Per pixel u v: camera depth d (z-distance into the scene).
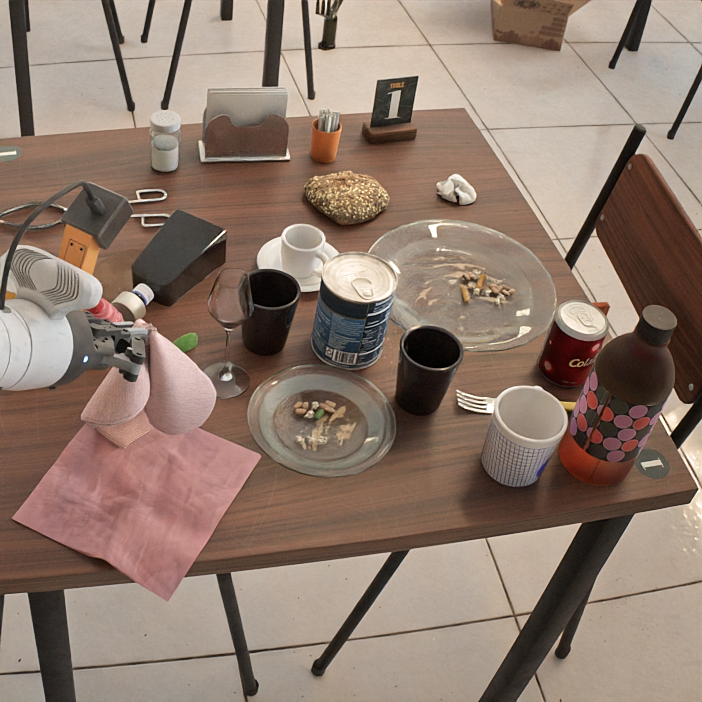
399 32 3.351
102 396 0.995
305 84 3.107
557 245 2.504
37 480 1.108
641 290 1.378
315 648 1.731
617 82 3.100
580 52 3.246
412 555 1.860
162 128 1.454
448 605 1.775
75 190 1.492
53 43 3.352
